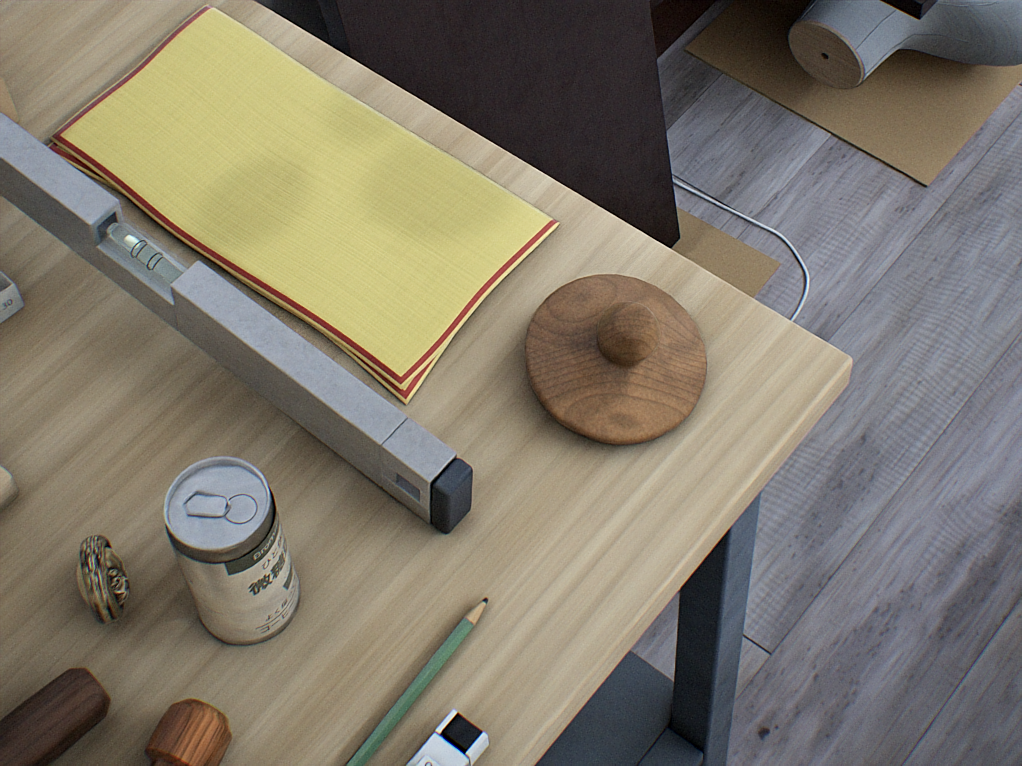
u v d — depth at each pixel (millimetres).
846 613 1772
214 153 1162
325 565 994
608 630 966
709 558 1207
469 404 1052
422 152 1160
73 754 934
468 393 1056
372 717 941
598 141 1819
